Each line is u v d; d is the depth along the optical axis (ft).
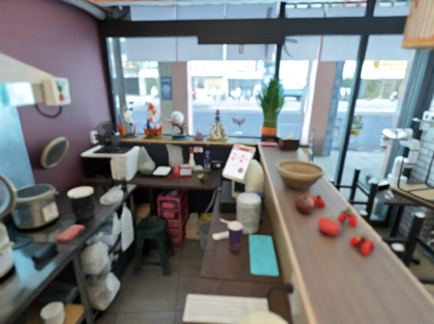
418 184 8.376
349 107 8.934
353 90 8.684
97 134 8.646
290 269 3.704
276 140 8.693
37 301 5.478
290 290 2.962
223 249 4.834
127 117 9.353
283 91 8.245
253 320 2.846
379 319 2.285
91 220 5.802
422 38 3.209
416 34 3.294
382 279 2.748
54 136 6.908
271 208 5.870
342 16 7.910
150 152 9.380
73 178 7.788
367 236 3.206
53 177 6.933
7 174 5.527
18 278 4.098
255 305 3.564
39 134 6.383
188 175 8.370
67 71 7.323
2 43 5.296
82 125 8.131
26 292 3.829
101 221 5.799
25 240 5.066
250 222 5.220
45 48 6.465
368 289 2.614
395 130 7.369
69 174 7.593
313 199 4.297
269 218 5.935
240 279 4.106
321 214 4.082
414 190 7.496
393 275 2.805
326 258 3.068
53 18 6.698
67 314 5.179
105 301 5.967
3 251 3.955
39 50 6.276
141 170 8.500
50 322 4.688
